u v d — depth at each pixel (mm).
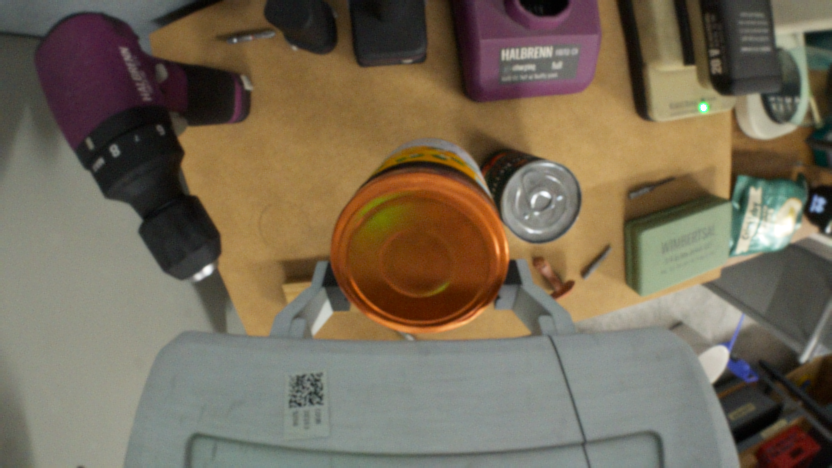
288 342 113
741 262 1075
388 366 106
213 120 255
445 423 92
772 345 1667
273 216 357
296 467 84
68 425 192
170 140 161
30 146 202
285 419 92
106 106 130
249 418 92
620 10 289
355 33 266
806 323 757
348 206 122
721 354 1336
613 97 324
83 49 119
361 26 264
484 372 103
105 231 286
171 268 164
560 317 126
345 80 315
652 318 1505
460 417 93
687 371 94
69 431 191
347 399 97
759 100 336
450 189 116
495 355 107
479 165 346
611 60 311
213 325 445
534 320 139
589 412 90
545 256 382
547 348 108
